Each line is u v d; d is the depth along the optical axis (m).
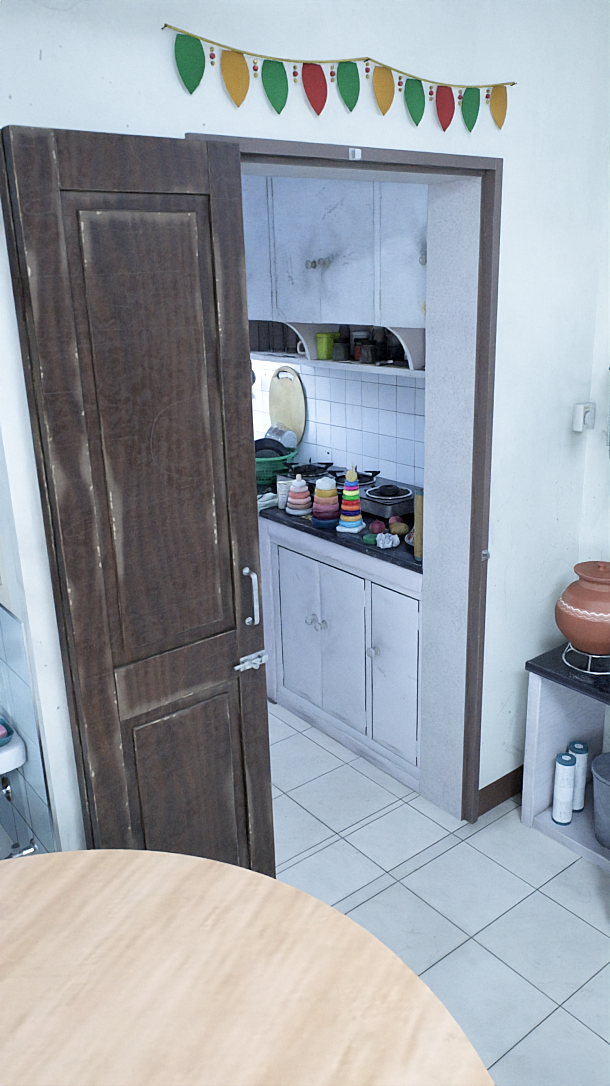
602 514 2.794
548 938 2.358
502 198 2.276
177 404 1.645
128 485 1.617
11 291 1.534
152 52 1.596
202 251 1.611
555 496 2.744
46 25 1.470
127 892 1.527
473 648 2.662
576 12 2.291
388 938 2.376
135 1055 1.207
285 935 1.416
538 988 2.197
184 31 1.611
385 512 3.212
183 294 1.601
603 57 2.402
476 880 2.589
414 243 2.574
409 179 2.243
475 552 2.566
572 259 2.522
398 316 2.695
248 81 1.715
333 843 2.777
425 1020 1.248
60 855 1.630
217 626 1.838
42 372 1.456
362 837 2.802
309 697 3.478
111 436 1.571
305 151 1.839
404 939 2.370
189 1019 1.262
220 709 1.889
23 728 1.884
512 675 2.823
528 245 2.384
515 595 2.730
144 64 1.592
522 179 2.308
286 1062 1.189
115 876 1.569
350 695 3.240
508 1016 2.117
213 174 1.579
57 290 1.441
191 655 1.798
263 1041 1.222
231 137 1.721
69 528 1.553
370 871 2.642
